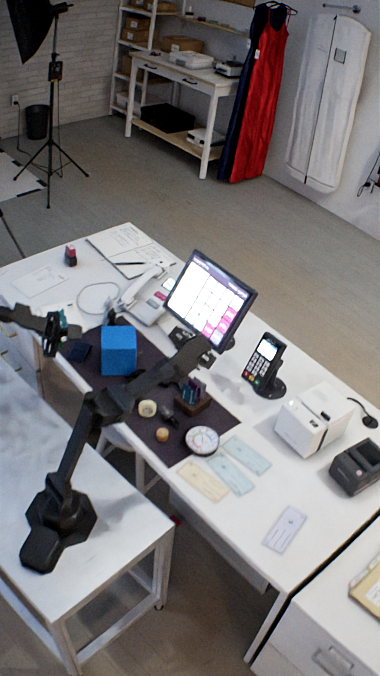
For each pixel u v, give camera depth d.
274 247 4.092
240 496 1.605
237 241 4.068
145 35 5.007
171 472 1.627
